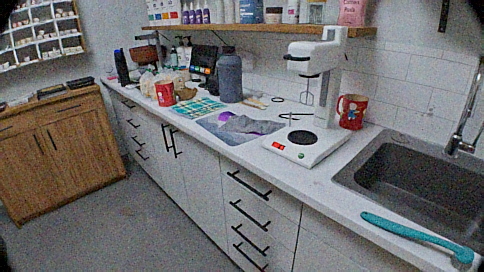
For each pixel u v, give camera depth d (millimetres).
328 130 833
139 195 1950
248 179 839
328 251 663
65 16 1481
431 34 689
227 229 1144
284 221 770
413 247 434
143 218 1721
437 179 727
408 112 832
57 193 1724
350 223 518
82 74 1841
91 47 1816
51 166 1635
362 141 823
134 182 2107
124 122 1957
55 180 1685
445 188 713
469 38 605
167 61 1890
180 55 1701
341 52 711
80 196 1924
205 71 1420
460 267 367
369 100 930
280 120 1004
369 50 858
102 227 1637
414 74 771
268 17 955
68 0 1451
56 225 1635
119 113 1985
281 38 1133
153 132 1453
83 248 1467
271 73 1262
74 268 1328
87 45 1789
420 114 802
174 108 1127
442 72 702
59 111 1527
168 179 1579
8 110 1317
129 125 1859
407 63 775
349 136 823
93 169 1879
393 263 508
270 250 908
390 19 767
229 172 851
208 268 1361
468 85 653
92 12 1722
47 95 1468
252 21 1038
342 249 618
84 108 1679
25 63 1402
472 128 684
